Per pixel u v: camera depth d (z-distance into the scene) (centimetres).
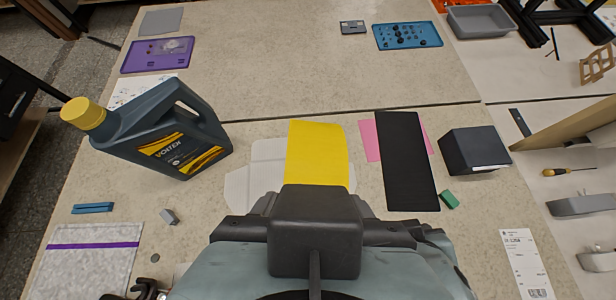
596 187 54.3
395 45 75.1
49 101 165.6
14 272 113.4
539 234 48.0
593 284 45.0
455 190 52.8
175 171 49.1
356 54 73.8
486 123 61.1
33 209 128.5
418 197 51.8
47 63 184.4
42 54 189.8
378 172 55.2
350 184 53.6
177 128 40.5
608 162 57.3
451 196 50.5
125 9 216.3
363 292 6.2
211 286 6.2
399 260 7.6
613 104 37.6
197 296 5.9
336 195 8.3
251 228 9.5
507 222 49.3
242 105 65.1
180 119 40.5
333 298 5.1
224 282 6.4
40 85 121.3
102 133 33.1
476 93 65.8
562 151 59.0
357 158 57.0
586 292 44.4
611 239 48.8
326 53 74.2
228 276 6.6
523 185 53.0
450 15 79.5
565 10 80.0
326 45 76.0
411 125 60.6
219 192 53.6
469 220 49.7
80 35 200.0
